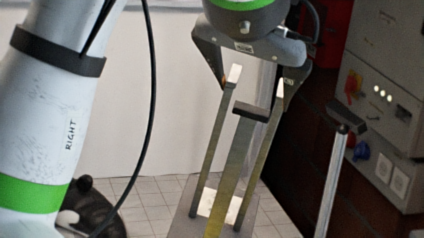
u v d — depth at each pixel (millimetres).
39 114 672
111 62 1892
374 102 2331
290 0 763
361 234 2717
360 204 2718
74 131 701
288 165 3323
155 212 1905
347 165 2800
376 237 2617
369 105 2361
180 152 2090
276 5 717
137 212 1894
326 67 2724
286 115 3324
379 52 2293
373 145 2456
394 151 2335
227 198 942
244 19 717
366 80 2373
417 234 1904
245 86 2063
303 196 3182
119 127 1992
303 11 2850
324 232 1682
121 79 1927
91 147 1987
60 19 670
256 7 700
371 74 2343
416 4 2095
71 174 729
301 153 3197
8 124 670
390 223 2525
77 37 677
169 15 1886
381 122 2295
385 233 2558
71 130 696
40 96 672
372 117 2346
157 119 2013
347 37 2482
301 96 3166
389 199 2373
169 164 2098
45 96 673
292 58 801
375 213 2618
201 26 829
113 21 703
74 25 673
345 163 2814
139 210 1904
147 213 1895
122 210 1894
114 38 1865
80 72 675
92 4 672
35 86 671
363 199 2696
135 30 1878
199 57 1967
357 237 2747
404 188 2273
